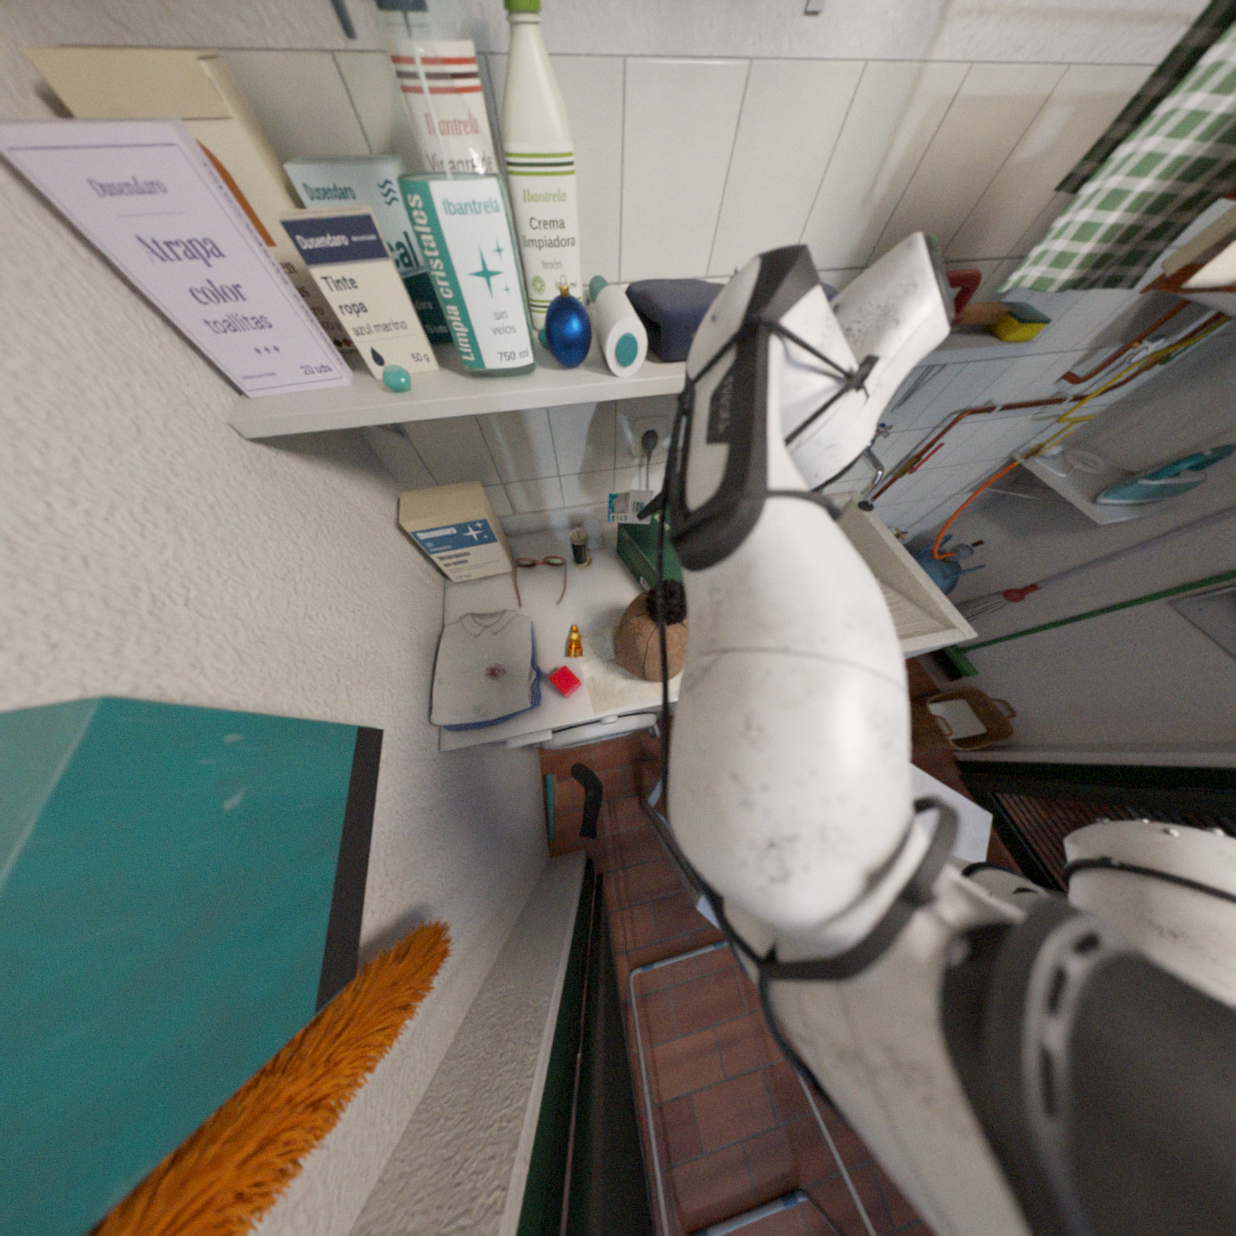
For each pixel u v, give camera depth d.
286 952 0.207
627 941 1.104
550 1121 0.352
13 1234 0.106
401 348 0.322
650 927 1.122
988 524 1.248
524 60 0.242
